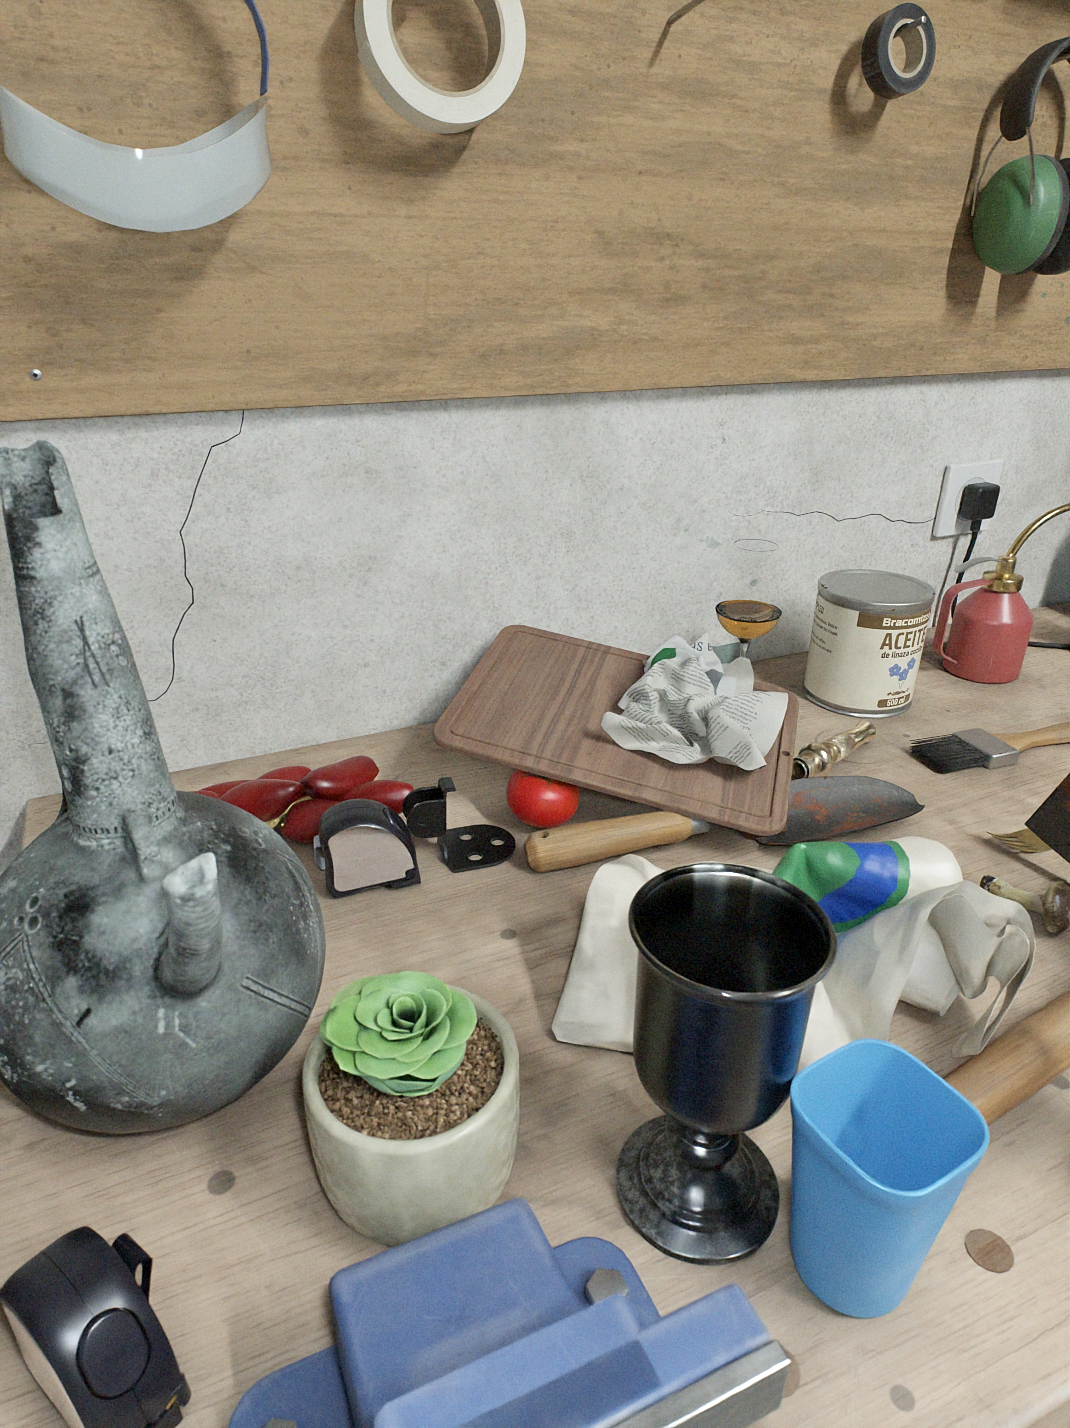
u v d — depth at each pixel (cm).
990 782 77.5
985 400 100.2
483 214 68.9
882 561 103.8
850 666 86.9
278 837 47.6
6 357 60.2
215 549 72.5
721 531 92.7
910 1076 37.8
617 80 68.9
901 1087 38.3
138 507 68.9
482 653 86.9
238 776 77.6
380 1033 38.1
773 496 93.6
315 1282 38.9
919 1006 52.7
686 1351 25.1
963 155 84.2
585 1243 39.2
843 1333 37.2
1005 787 76.8
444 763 79.9
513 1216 34.3
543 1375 24.5
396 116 63.8
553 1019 52.7
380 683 83.6
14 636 69.0
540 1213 41.9
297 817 67.2
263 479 71.9
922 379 95.3
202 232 61.9
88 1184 43.0
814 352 86.3
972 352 94.4
